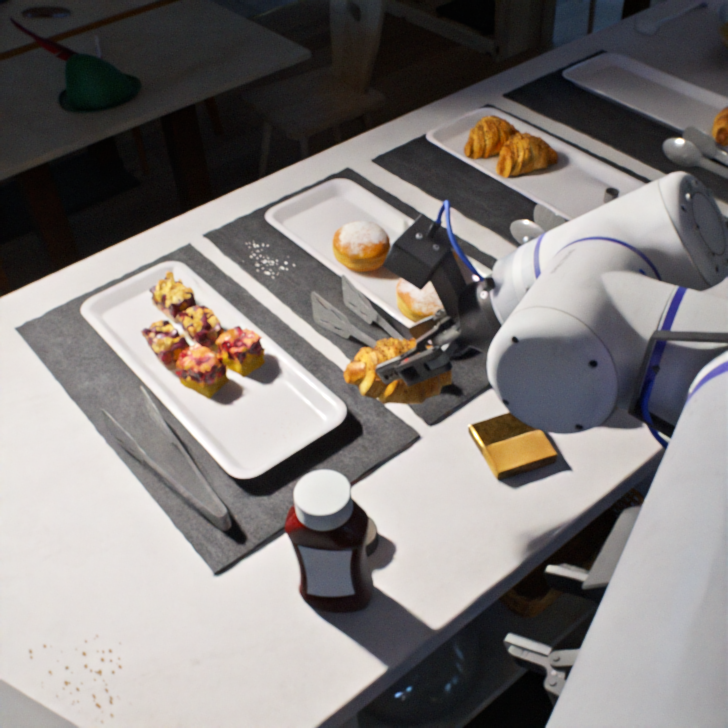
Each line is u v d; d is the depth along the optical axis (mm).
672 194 664
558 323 577
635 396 592
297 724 851
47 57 2724
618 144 1604
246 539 1005
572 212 1444
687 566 310
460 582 959
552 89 1772
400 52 4354
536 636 1318
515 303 767
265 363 1212
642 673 258
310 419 1132
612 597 325
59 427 1157
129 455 1106
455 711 1239
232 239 1439
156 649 916
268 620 936
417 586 958
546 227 1402
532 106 1723
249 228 1459
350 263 1329
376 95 3053
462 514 1025
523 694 1770
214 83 2524
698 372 570
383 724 1230
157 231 1478
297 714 858
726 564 306
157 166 3656
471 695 1255
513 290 766
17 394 1206
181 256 1411
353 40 3011
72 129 2365
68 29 2848
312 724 850
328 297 1318
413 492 1052
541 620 1337
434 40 4442
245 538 1006
